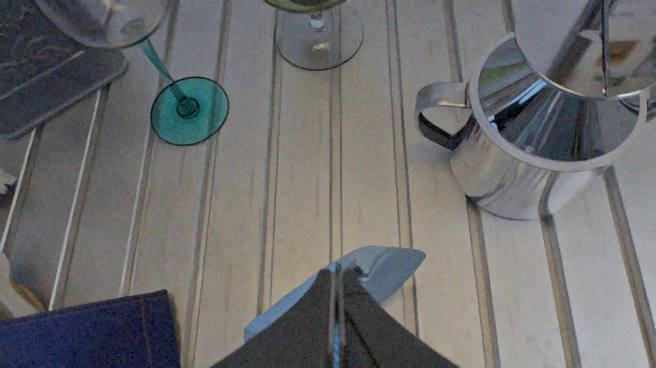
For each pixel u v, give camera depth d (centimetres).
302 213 40.0
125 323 34.7
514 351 34.6
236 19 48.8
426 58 45.2
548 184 31.3
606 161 29.2
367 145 42.1
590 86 24.6
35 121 44.8
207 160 43.4
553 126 28.6
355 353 9.2
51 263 39.9
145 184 43.3
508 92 29.8
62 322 33.7
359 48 46.3
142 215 42.4
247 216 40.3
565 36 26.0
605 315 35.1
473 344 35.0
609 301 35.5
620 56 25.2
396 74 46.2
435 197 39.7
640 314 36.1
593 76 24.8
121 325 34.6
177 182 42.0
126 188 42.2
